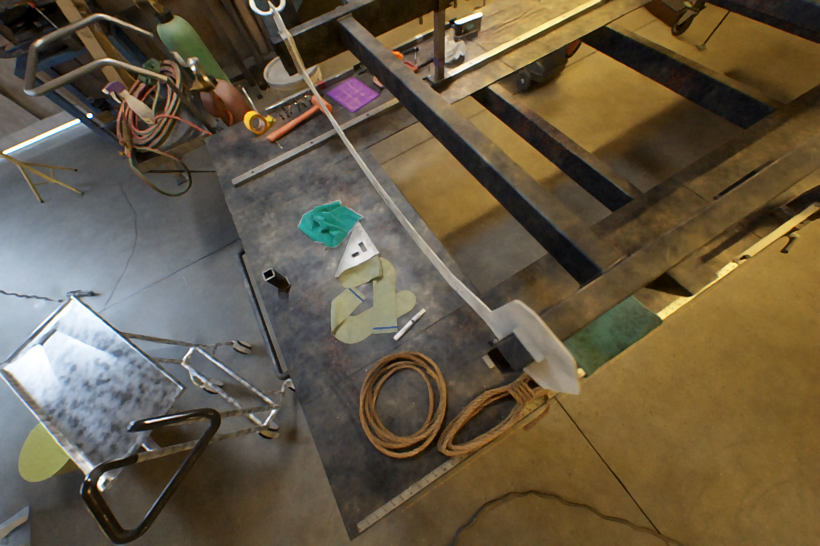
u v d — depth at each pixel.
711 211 0.451
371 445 0.709
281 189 1.122
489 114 2.545
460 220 2.103
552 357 0.363
